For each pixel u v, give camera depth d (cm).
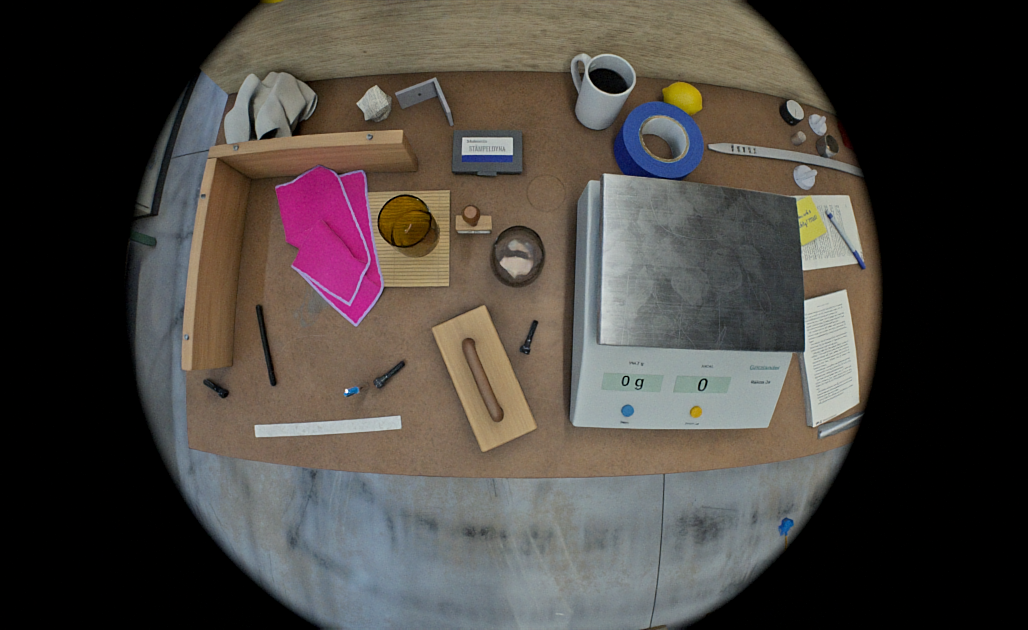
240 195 52.8
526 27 47.9
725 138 56.2
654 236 41.7
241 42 44.9
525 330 52.3
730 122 56.6
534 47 51.9
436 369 51.7
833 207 54.7
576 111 55.4
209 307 46.8
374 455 50.1
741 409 45.7
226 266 50.4
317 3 40.9
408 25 47.0
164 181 148.3
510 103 56.8
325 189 54.9
